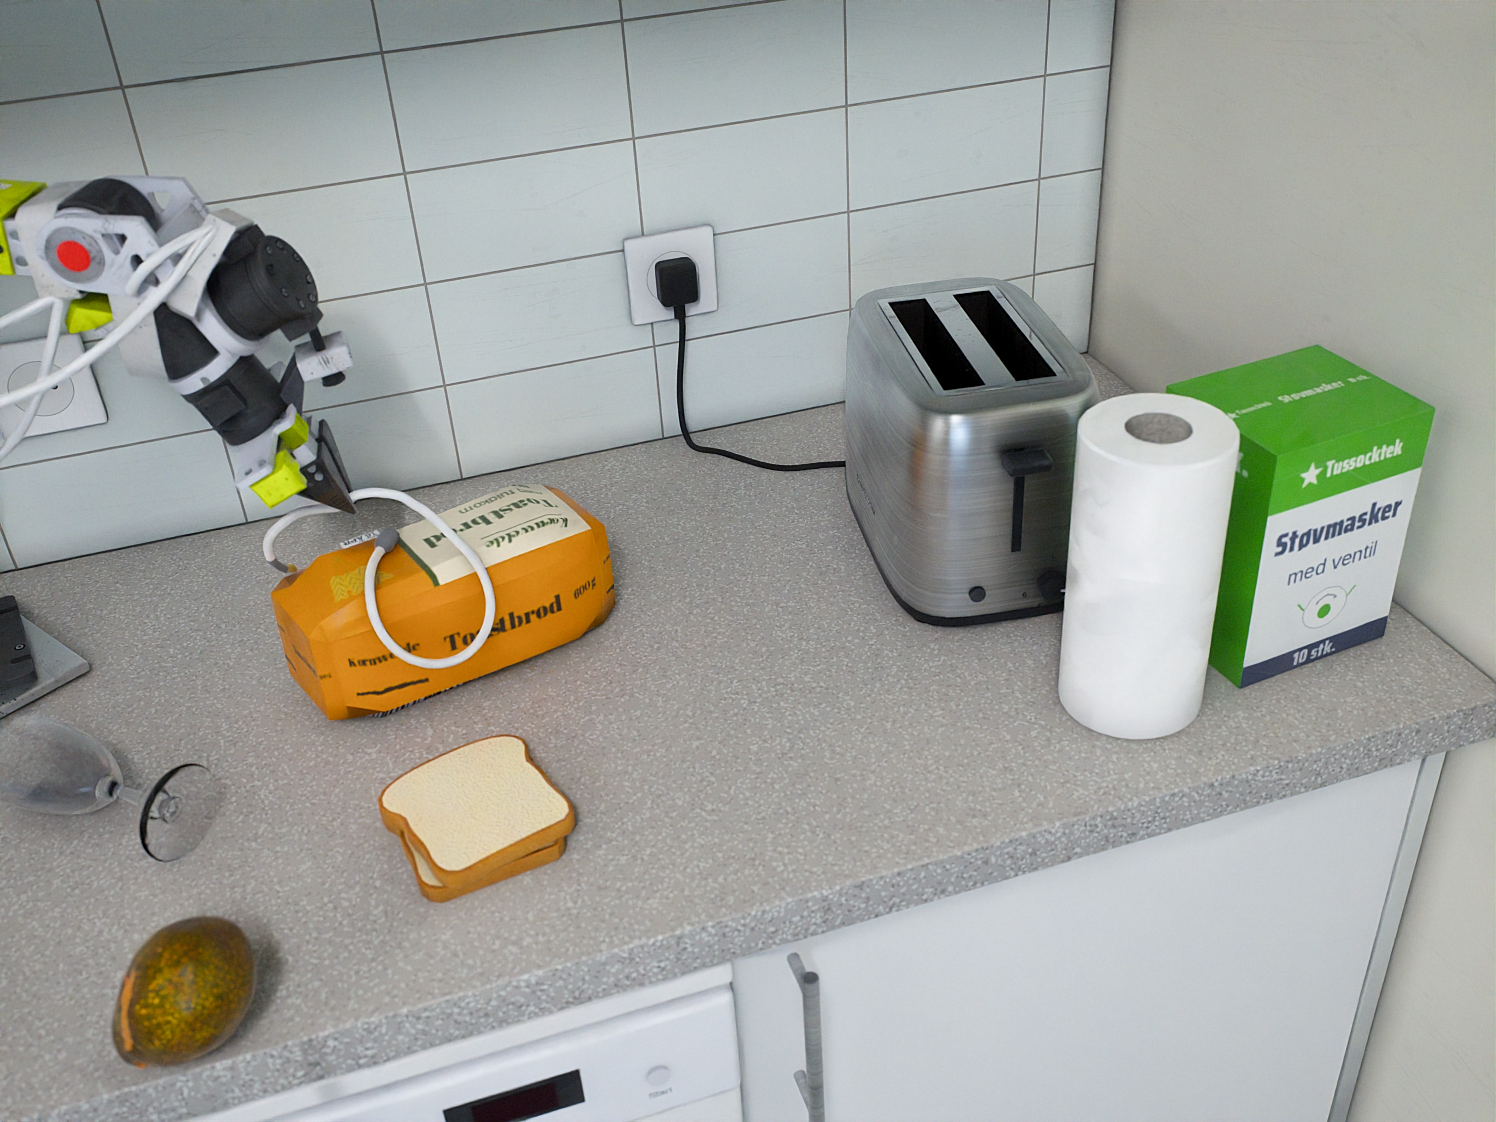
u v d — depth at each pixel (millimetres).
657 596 1229
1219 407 1037
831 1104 1132
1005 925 1086
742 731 1079
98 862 1000
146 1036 816
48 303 939
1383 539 1071
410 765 1067
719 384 1445
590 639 1184
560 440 1422
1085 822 991
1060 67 1385
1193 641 1009
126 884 981
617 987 930
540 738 1084
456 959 912
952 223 1434
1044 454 1068
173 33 1134
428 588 1078
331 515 1366
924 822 991
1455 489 1081
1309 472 1000
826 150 1354
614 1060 965
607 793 1031
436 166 1249
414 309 1308
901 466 1120
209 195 1204
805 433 1450
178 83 1153
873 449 1189
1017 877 1062
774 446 1431
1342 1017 1304
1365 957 1265
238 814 1033
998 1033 1153
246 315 950
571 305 1353
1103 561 981
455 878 939
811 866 962
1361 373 1069
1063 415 1082
